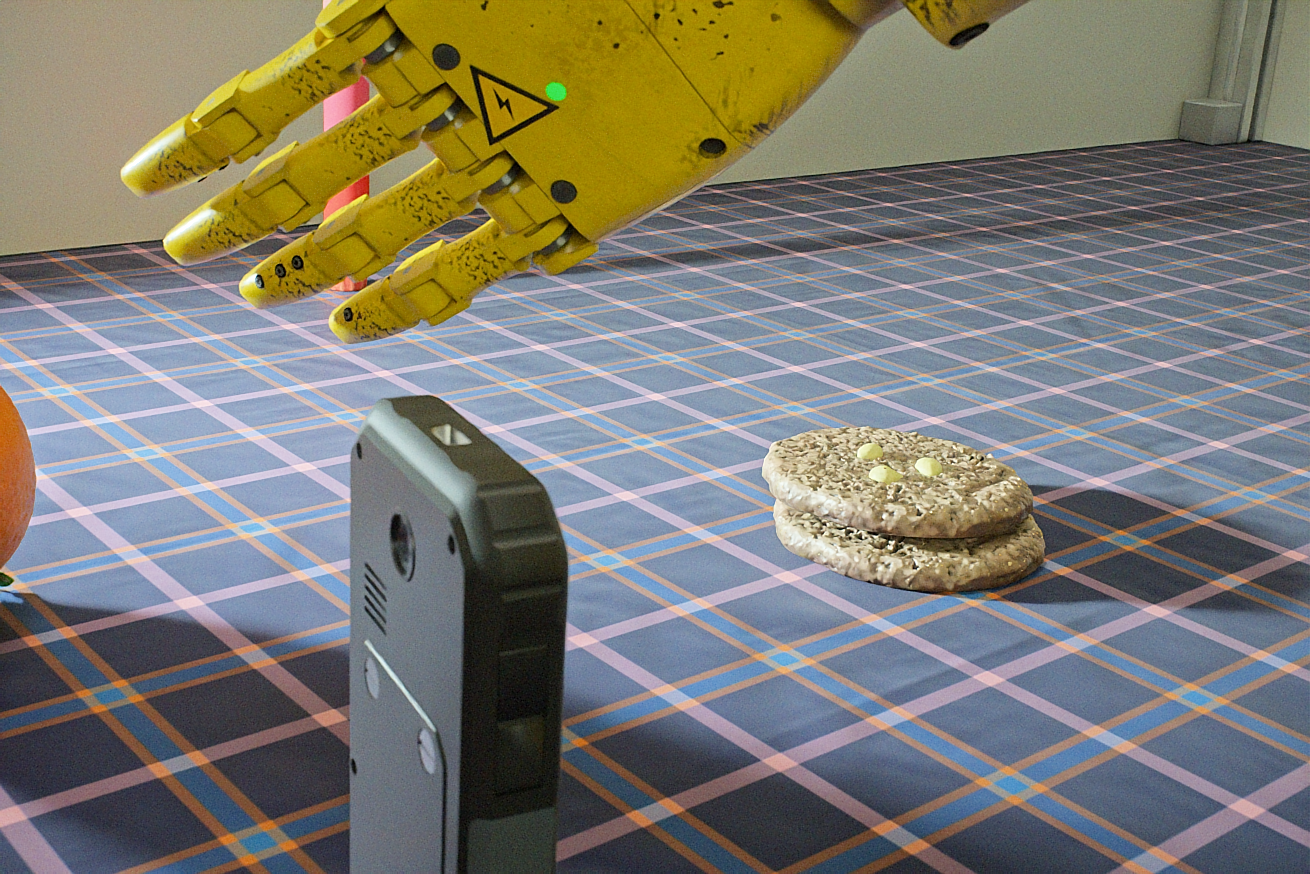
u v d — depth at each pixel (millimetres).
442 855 258
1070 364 791
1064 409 723
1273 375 795
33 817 382
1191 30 1483
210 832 380
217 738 420
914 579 529
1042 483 633
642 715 444
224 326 766
